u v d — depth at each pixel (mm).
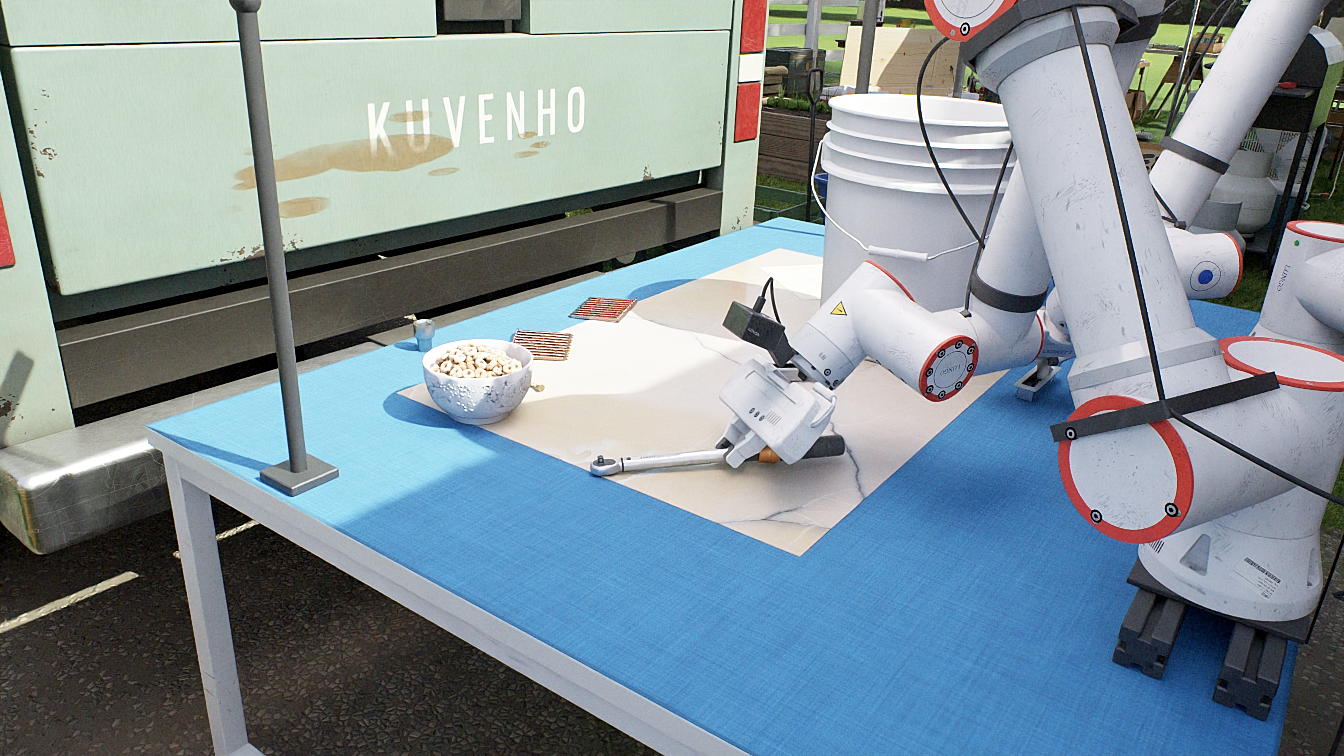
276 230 962
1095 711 787
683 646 838
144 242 1389
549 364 1412
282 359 1011
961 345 1020
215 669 1298
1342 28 6231
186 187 1414
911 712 776
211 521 1235
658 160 2246
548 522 1014
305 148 1544
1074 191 770
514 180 1913
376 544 962
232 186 1468
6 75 1229
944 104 1572
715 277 1854
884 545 1004
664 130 2233
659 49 2142
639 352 1473
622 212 2218
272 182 945
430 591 914
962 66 1952
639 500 1065
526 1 1825
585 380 1364
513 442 1180
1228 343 855
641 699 780
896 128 1336
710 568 950
